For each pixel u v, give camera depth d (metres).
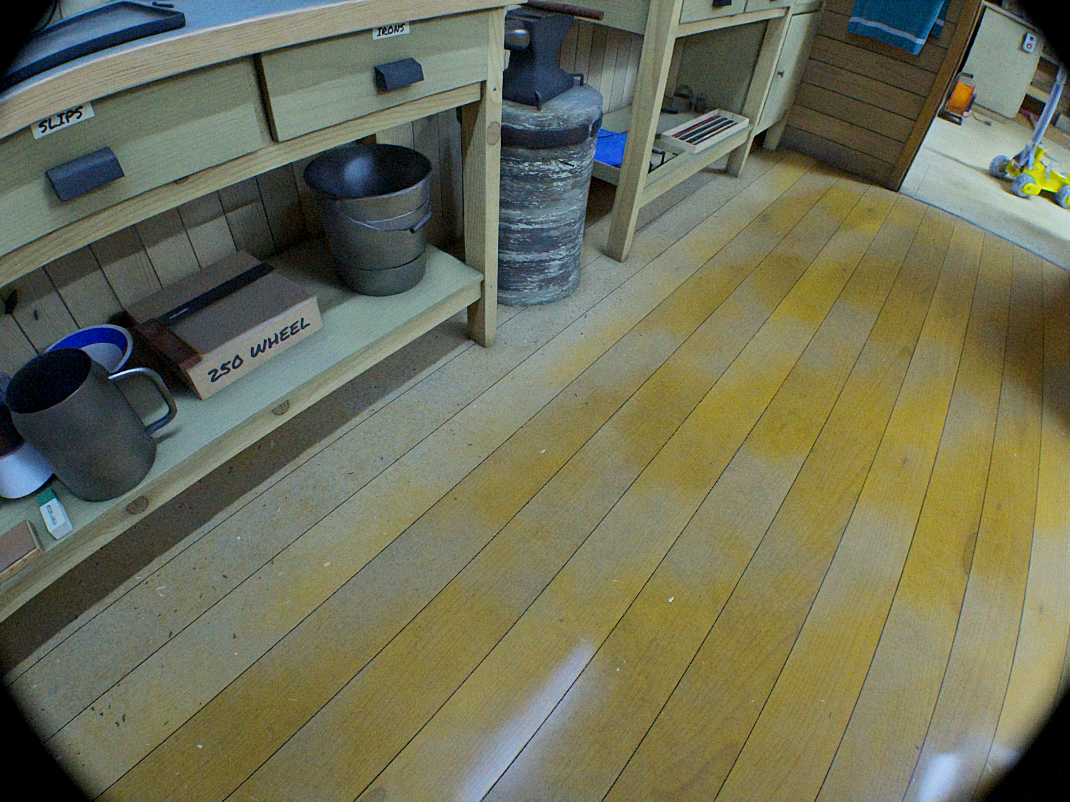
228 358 0.953
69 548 0.760
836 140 2.538
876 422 1.372
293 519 1.067
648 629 0.966
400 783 0.766
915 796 0.764
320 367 1.030
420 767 0.784
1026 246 2.240
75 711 0.761
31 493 0.780
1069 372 1.601
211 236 1.144
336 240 1.092
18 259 0.535
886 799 0.765
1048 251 2.242
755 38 2.011
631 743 0.830
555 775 0.791
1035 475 1.275
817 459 1.272
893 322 1.696
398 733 0.816
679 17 1.299
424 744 0.808
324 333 1.099
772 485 1.210
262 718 0.809
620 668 0.914
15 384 0.687
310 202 1.306
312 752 0.783
